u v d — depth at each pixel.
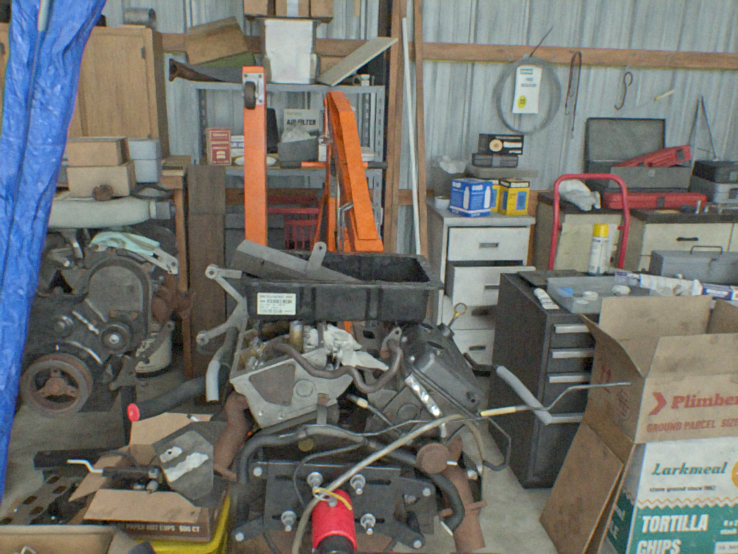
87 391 1.667
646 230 3.319
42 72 1.253
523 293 2.499
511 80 3.644
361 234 1.887
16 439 2.797
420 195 3.412
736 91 3.837
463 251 3.168
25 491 2.458
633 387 1.996
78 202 1.632
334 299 1.372
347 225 2.042
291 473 1.210
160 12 3.307
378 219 3.235
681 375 1.950
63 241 1.666
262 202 2.229
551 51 3.586
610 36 3.644
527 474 2.481
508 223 3.170
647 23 3.649
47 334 1.671
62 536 1.607
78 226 1.635
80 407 1.678
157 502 1.618
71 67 1.271
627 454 1.995
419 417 1.292
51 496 2.019
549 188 3.870
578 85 3.617
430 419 1.294
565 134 3.800
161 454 1.229
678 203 3.435
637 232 3.384
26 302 1.438
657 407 1.971
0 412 1.520
